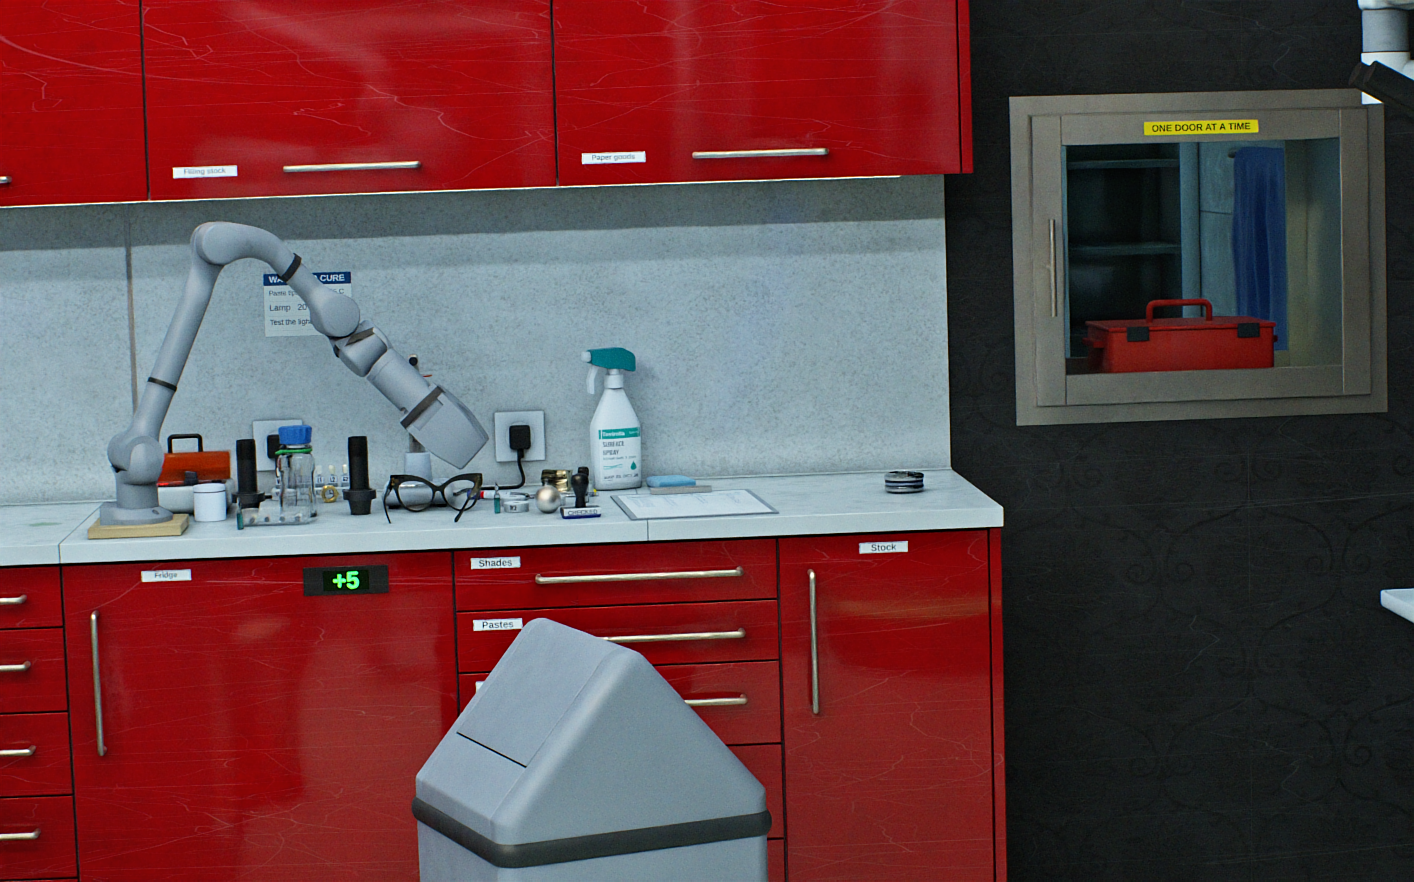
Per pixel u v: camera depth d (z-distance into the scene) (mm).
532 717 3894
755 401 5227
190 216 5131
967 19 4856
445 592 4689
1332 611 5341
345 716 4698
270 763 4698
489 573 4691
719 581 4716
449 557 4685
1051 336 5238
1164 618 5321
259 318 5156
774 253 5204
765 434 5234
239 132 4796
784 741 4749
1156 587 5315
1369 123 5256
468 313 5179
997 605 4750
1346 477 5318
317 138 4805
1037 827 5343
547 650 3994
